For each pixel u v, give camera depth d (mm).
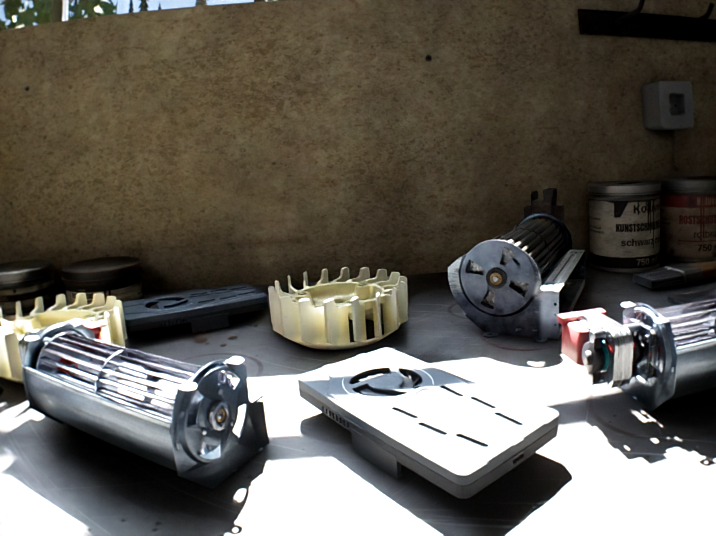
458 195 728
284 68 690
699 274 543
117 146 668
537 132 737
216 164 686
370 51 703
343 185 708
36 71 647
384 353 354
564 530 190
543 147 739
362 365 333
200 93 678
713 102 772
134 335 477
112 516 202
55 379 249
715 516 178
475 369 377
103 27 656
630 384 305
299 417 313
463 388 287
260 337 473
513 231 524
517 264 440
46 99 651
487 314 451
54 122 655
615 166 755
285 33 688
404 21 706
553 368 365
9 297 534
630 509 196
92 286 545
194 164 683
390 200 717
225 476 240
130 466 248
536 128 736
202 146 683
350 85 702
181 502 219
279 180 698
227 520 208
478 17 718
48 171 657
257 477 245
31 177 654
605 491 213
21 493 209
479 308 452
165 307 497
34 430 276
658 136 762
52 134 655
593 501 207
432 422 250
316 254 709
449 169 724
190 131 680
